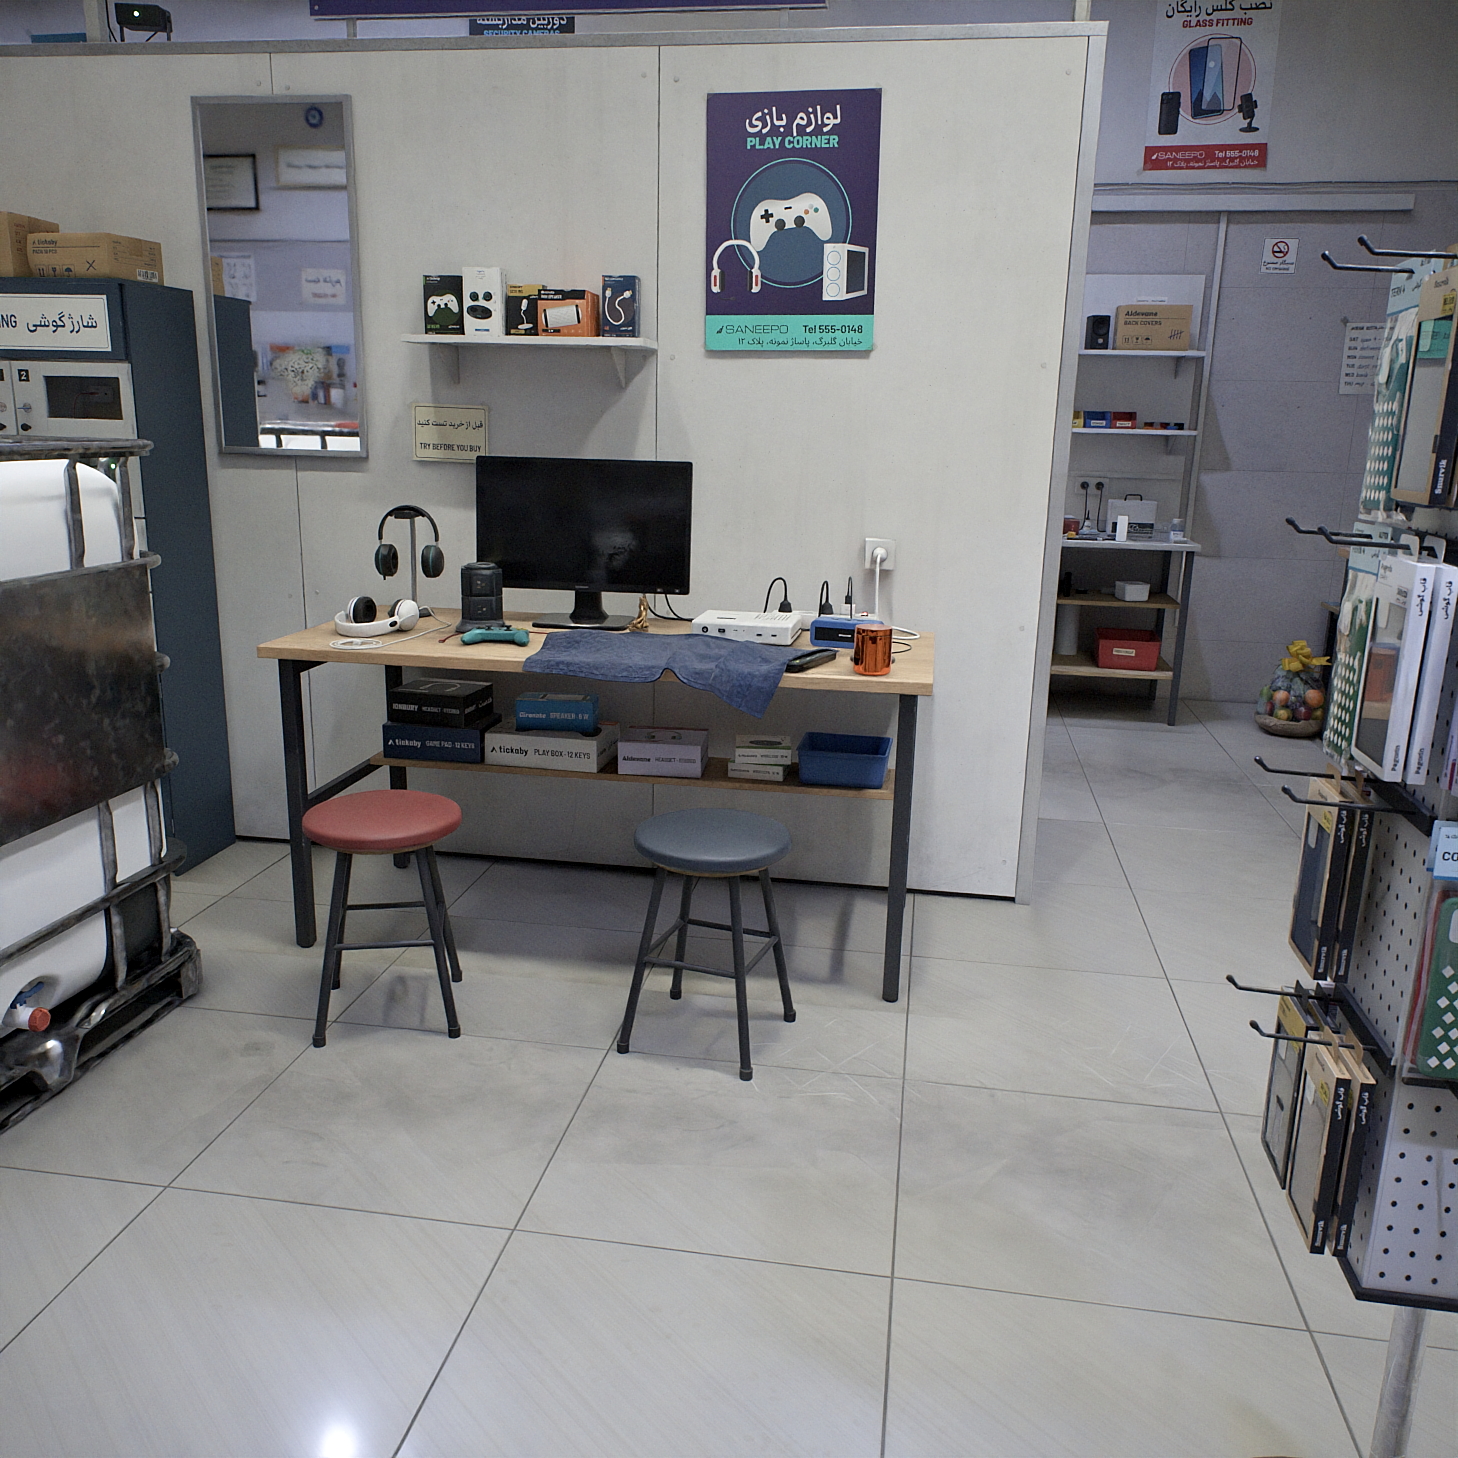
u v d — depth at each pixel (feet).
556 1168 7.164
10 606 7.043
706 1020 8.941
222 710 11.938
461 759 10.720
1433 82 17.233
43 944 7.655
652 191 10.282
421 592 11.431
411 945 8.493
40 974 7.656
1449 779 3.417
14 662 7.102
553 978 9.546
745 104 9.981
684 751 10.388
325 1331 5.871
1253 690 19.517
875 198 9.992
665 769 10.440
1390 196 17.511
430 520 10.582
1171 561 19.253
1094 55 9.533
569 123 10.260
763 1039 8.689
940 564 10.626
